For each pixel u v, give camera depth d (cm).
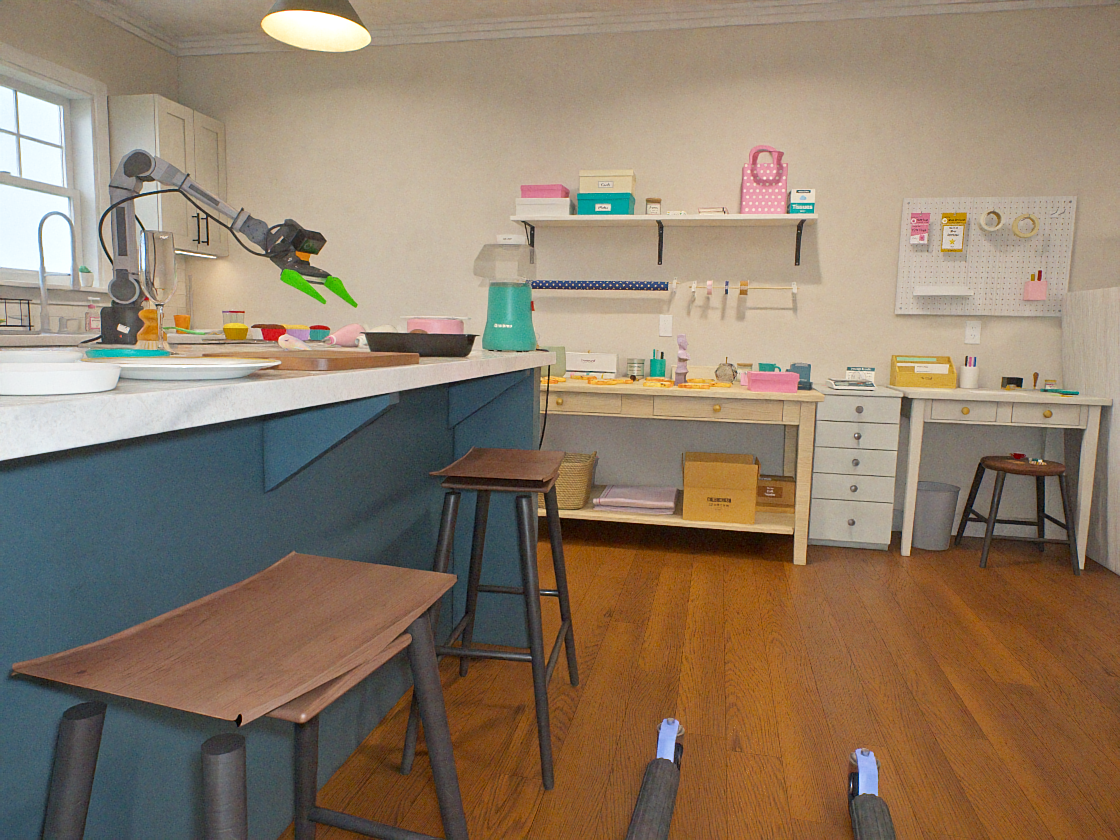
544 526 384.5
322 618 85.9
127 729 106.5
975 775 173.1
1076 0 349.9
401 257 432.1
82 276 381.6
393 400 130.9
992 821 156.6
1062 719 199.9
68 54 373.7
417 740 182.1
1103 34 351.0
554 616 263.5
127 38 409.6
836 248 384.6
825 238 385.1
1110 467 326.5
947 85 366.4
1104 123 354.8
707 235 396.7
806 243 387.2
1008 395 328.6
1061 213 356.6
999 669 229.5
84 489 97.2
